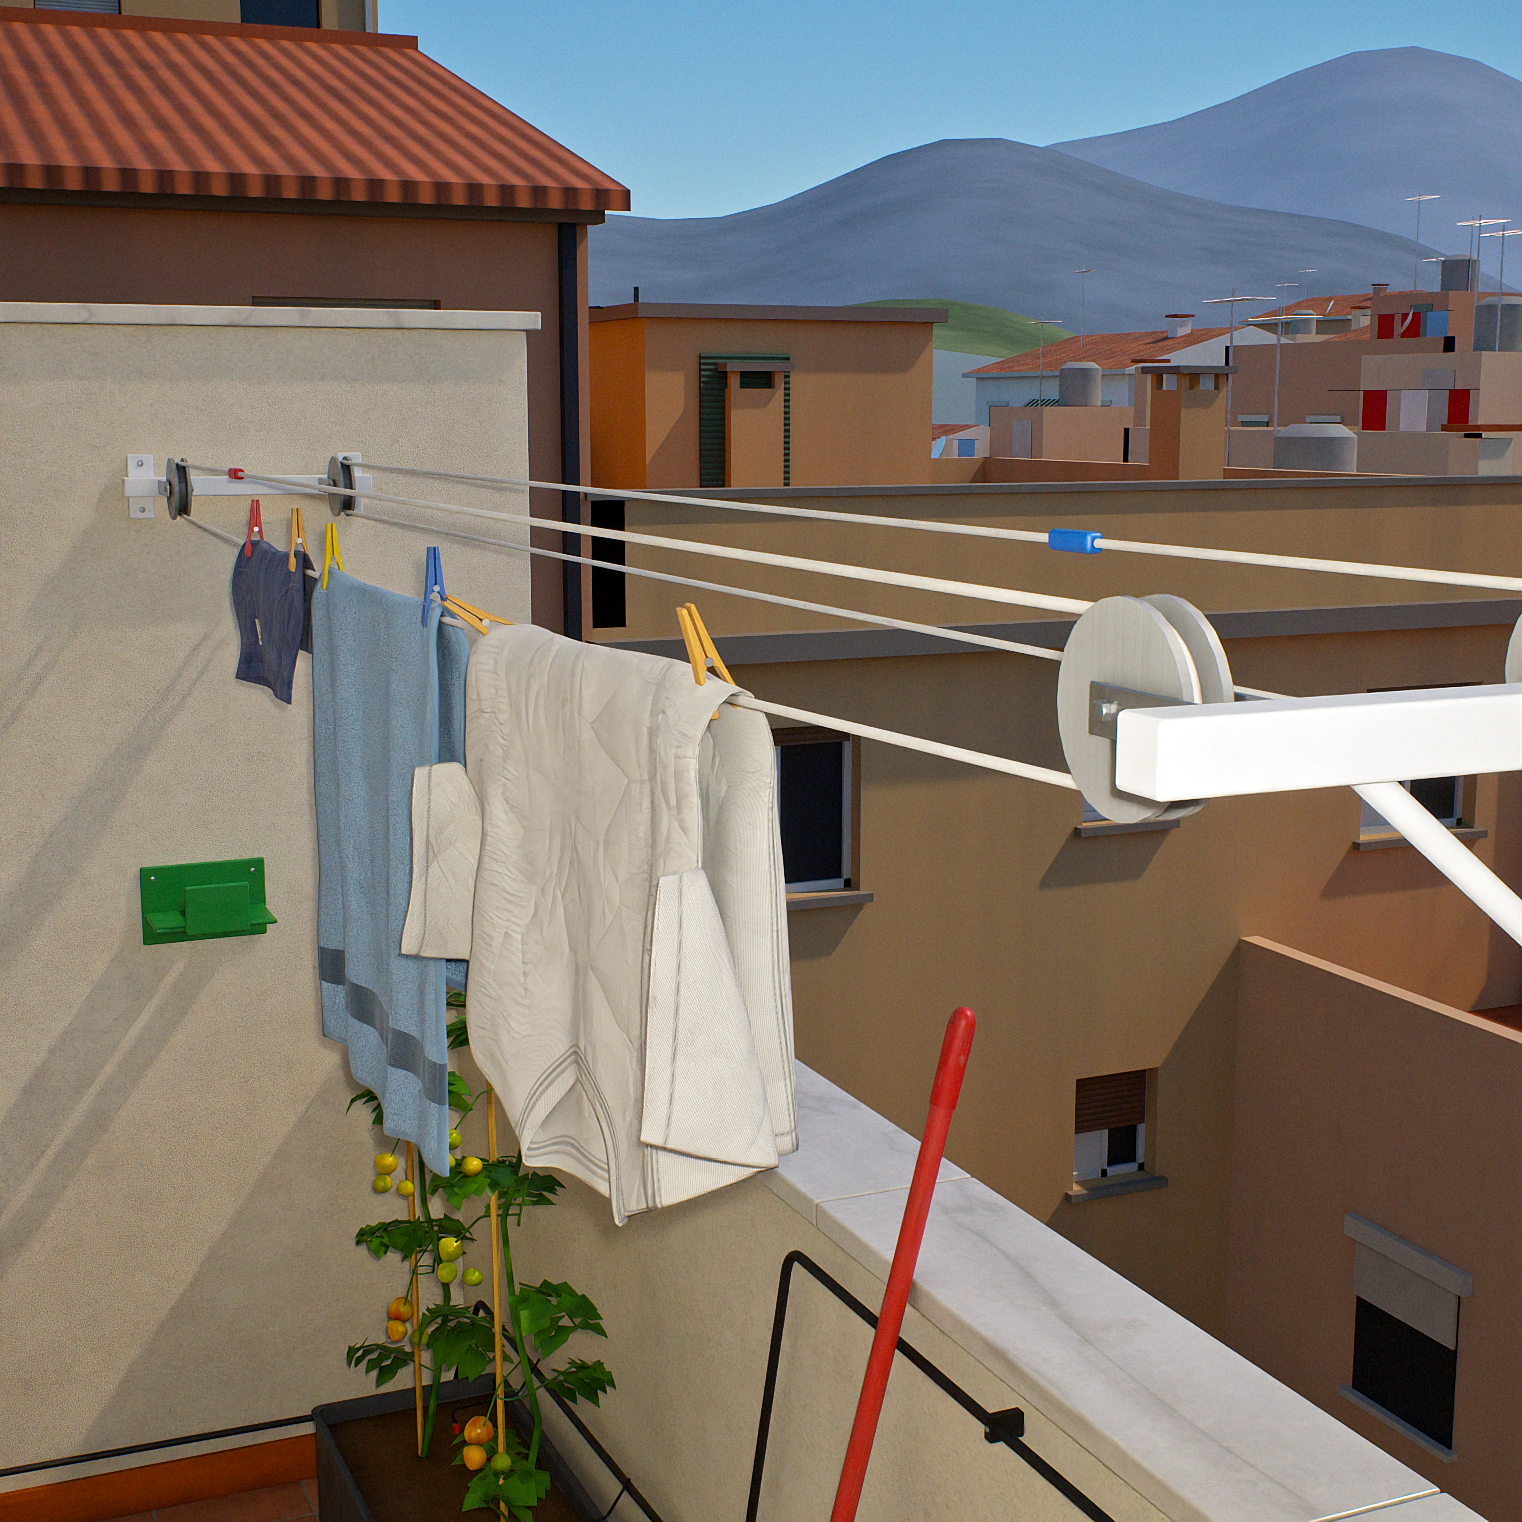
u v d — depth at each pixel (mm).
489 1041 1642
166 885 3416
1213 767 750
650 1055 1240
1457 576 1047
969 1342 1960
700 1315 2659
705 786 1367
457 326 3458
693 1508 2729
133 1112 3458
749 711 1284
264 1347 3609
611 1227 2959
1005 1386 1944
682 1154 1316
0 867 3315
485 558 3556
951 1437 2050
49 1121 3405
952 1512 2059
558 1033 1572
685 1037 1241
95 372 3261
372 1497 3072
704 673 1283
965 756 1006
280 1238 3591
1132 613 852
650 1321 2834
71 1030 3397
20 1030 3365
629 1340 2920
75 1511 3509
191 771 3412
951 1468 2054
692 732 1264
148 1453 3555
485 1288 3600
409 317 3424
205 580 3376
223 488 3321
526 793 1603
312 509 3427
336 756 2202
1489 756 801
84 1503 3513
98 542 3301
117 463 3295
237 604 2668
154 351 3292
